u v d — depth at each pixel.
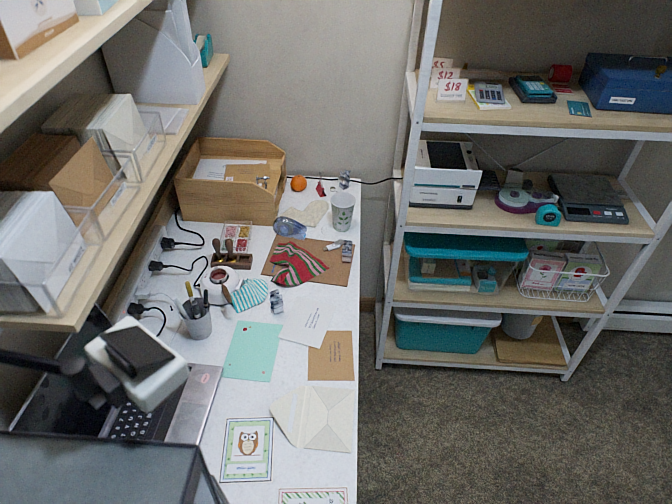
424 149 1.478
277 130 1.634
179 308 1.110
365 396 1.909
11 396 0.875
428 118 1.211
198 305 1.094
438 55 1.427
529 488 1.654
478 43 1.396
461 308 1.698
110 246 0.791
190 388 1.067
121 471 0.559
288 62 1.471
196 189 1.439
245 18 1.391
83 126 0.863
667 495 1.642
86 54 0.664
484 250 1.559
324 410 1.045
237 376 1.107
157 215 1.433
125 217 0.848
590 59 1.301
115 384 0.532
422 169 1.399
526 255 1.538
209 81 1.283
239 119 1.615
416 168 1.399
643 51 1.380
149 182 0.929
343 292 1.309
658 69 1.182
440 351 1.947
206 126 1.641
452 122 1.214
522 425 1.826
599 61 1.271
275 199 1.605
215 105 1.586
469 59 1.428
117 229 0.823
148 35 1.071
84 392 0.513
